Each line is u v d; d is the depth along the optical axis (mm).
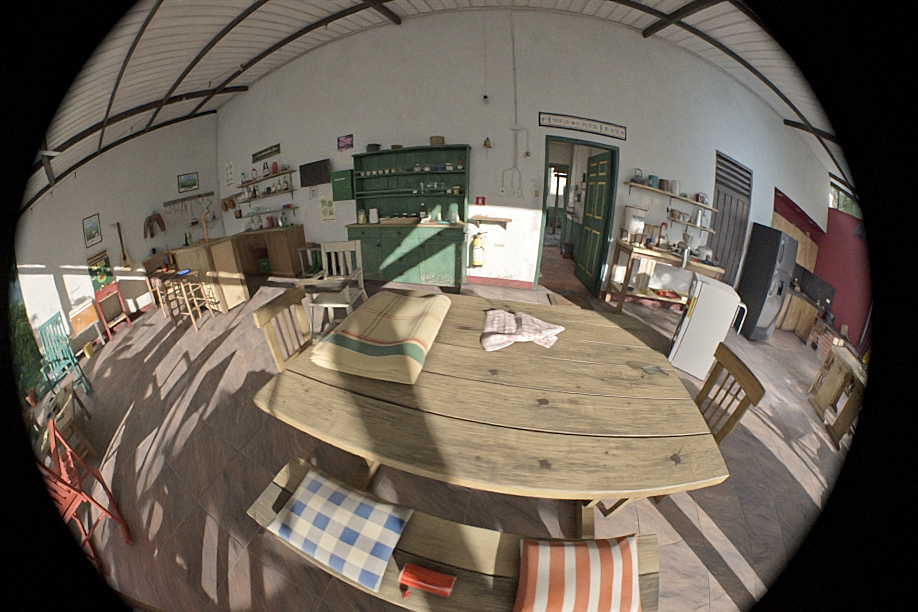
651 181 2176
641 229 2325
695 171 1932
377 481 1068
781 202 1426
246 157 3560
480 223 3192
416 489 1040
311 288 1462
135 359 1558
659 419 485
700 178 1938
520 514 893
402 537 519
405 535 526
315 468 666
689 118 1616
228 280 2716
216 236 4330
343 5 1370
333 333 819
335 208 3615
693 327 1497
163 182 2605
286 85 2763
